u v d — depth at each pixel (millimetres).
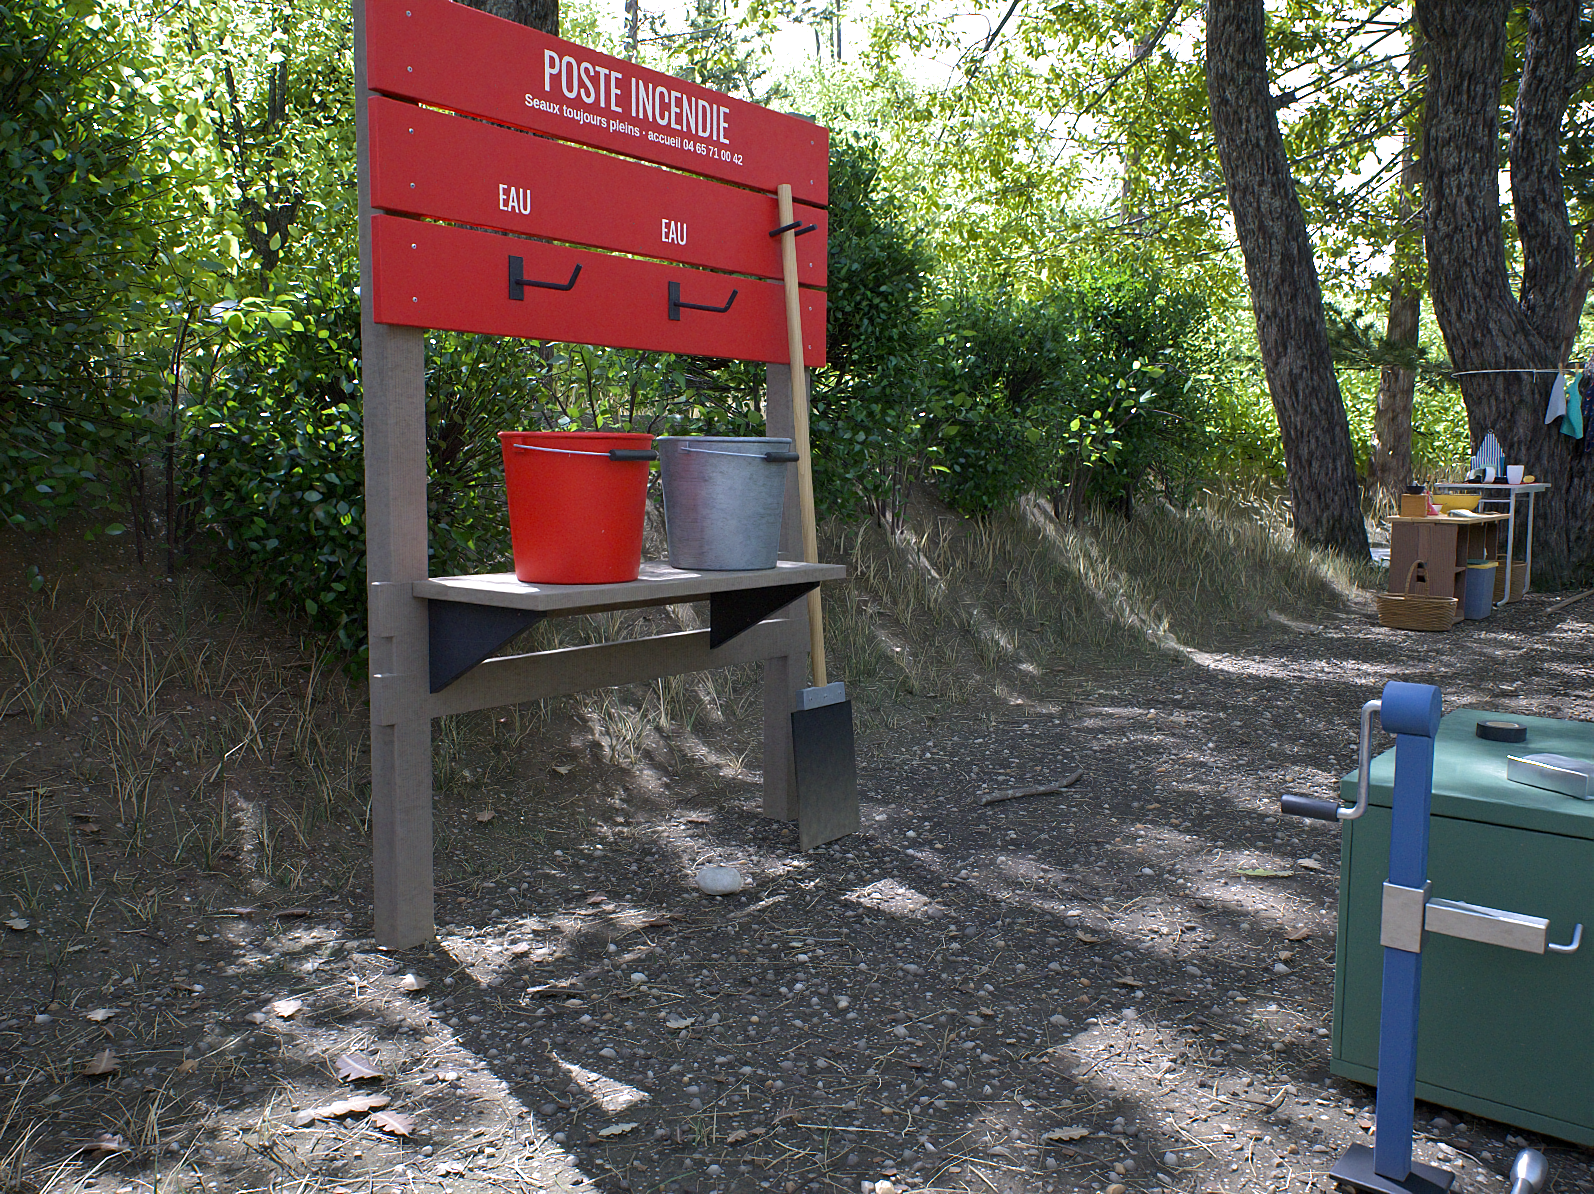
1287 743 3859
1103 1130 1621
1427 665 5369
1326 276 12706
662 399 4092
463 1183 1486
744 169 2666
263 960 2127
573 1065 1776
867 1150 1566
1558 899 1545
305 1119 1611
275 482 2695
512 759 3019
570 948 2191
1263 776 3443
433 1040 1843
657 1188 1480
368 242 2084
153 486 2943
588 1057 1801
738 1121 1631
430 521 2898
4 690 2481
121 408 2710
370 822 2646
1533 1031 1572
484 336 2939
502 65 2183
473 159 2151
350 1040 1843
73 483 2441
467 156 2141
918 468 5607
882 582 4664
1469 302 8589
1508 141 10323
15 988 1979
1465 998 1613
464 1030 1881
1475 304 8576
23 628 2606
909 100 11079
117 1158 1535
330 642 3003
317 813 2584
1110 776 3422
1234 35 8901
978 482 5408
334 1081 1724
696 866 2641
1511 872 1572
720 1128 1614
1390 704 1441
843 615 4373
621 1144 1574
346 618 3114
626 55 15087
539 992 1991
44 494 2544
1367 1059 1688
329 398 3030
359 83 2067
